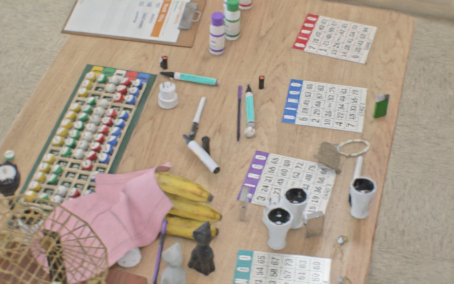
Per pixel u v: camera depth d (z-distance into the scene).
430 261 2.769
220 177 1.956
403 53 2.269
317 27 2.335
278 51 2.265
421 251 2.796
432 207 2.925
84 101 2.102
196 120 2.063
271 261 1.794
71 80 2.172
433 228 2.862
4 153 1.995
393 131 2.070
